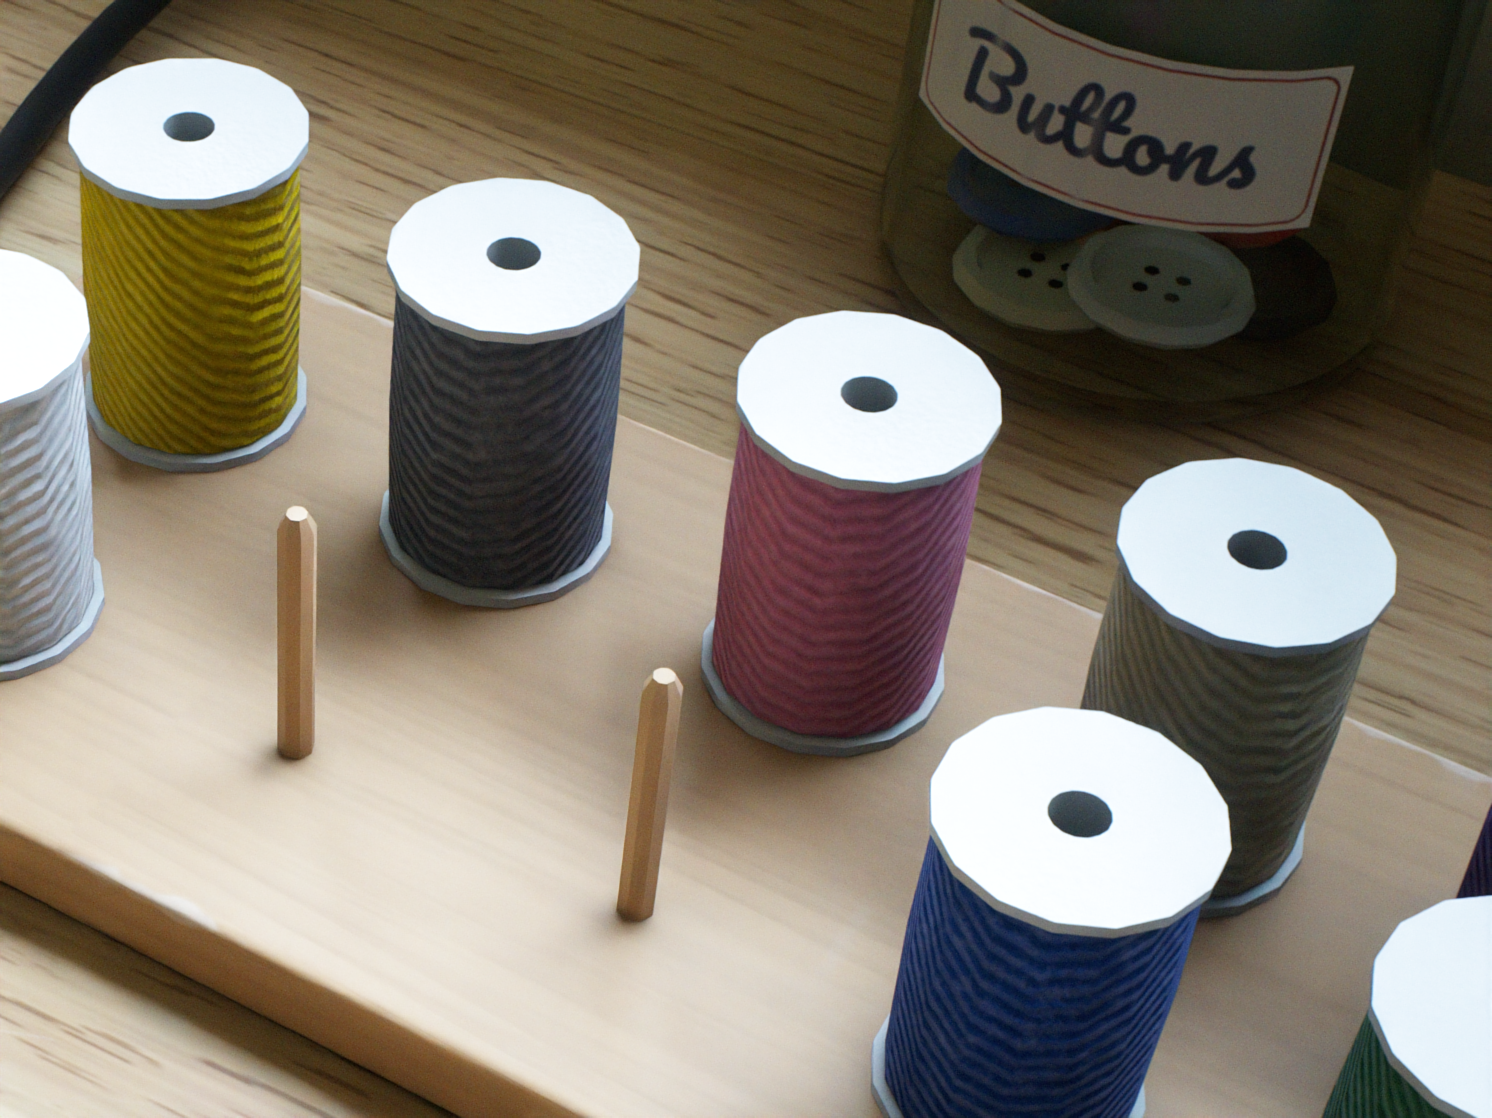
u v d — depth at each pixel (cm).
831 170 46.5
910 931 32.3
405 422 37.6
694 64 48.3
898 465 34.1
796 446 34.3
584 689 37.9
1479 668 39.7
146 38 48.9
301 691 36.3
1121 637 33.7
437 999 34.8
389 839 36.3
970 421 34.6
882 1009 34.6
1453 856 36.0
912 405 34.8
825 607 35.5
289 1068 35.7
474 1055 34.3
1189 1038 34.3
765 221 45.7
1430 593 40.6
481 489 37.5
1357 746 37.1
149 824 36.5
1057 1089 31.8
